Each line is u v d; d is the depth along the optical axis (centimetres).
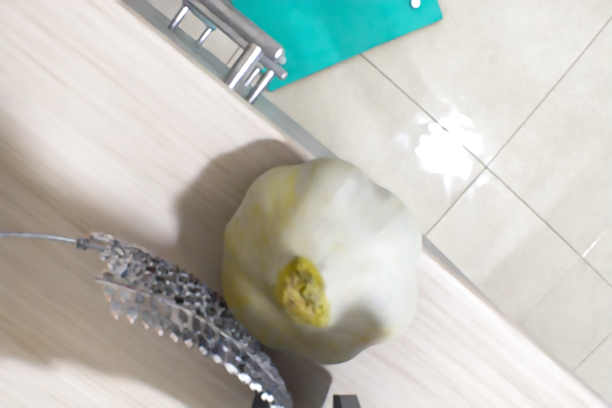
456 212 96.3
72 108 10.7
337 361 9.3
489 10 86.5
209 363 12.4
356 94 90.3
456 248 98.3
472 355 12.4
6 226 11.4
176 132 10.8
